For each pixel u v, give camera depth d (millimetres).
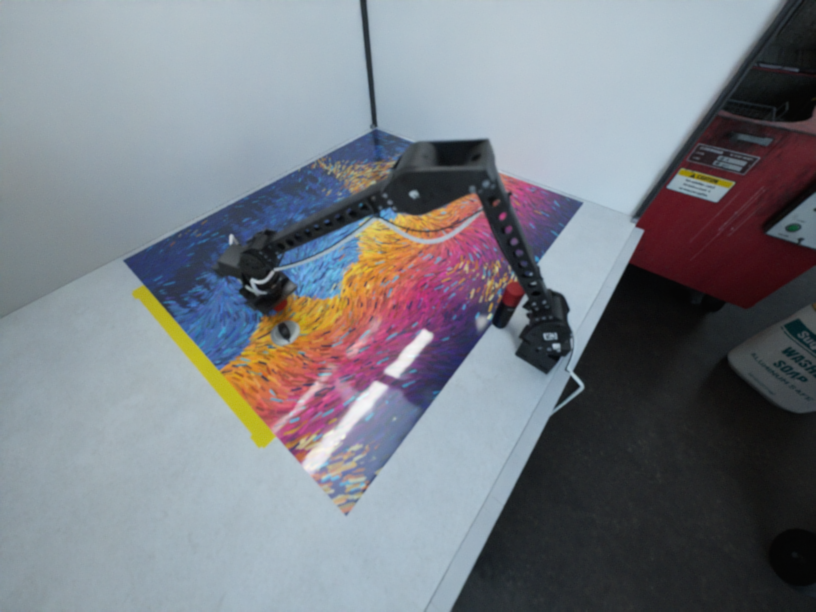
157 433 627
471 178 362
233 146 1064
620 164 961
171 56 829
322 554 501
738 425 1284
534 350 639
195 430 629
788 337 1212
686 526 1078
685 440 1252
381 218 466
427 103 1263
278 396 669
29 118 697
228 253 653
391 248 959
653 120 846
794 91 1418
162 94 853
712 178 1234
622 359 1484
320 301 833
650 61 779
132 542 517
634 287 1764
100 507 549
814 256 1193
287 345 749
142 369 718
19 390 693
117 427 636
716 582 987
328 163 1303
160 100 856
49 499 559
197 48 862
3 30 618
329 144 1373
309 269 910
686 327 1588
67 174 788
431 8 1028
